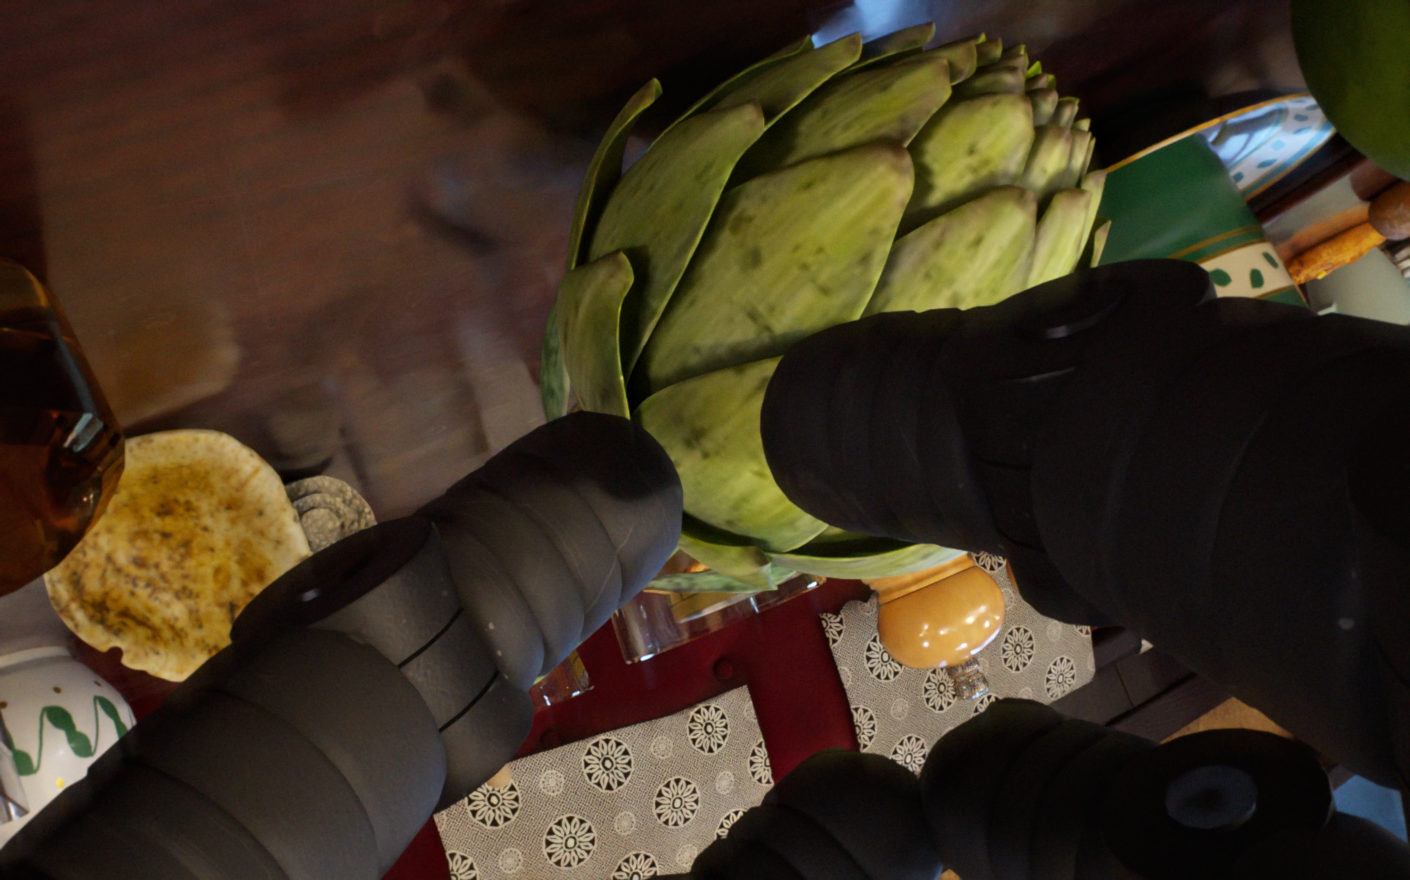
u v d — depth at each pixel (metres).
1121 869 0.077
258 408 0.271
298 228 0.197
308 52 0.152
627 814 1.099
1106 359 0.057
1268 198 0.577
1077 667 1.380
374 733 0.070
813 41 0.207
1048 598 0.068
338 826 0.065
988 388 0.062
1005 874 0.089
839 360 0.080
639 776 1.109
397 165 0.191
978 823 0.091
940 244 0.165
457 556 0.081
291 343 0.243
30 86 0.134
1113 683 1.504
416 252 0.226
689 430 0.176
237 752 0.064
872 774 0.099
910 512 0.074
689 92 0.208
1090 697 1.483
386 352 0.271
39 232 0.164
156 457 0.254
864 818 0.096
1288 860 0.069
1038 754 0.090
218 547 0.273
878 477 0.075
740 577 0.193
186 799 0.060
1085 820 0.084
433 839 1.022
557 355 0.222
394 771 0.070
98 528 0.259
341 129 0.174
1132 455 0.053
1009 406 0.062
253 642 0.072
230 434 0.280
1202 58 0.296
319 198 0.191
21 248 0.166
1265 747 0.080
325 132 0.173
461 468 0.406
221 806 0.062
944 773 0.096
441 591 0.078
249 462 0.268
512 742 0.081
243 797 0.062
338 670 0.070
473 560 0.081
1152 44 0.272
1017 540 0.067
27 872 0.056
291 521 0.274
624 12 0.174
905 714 1.250
